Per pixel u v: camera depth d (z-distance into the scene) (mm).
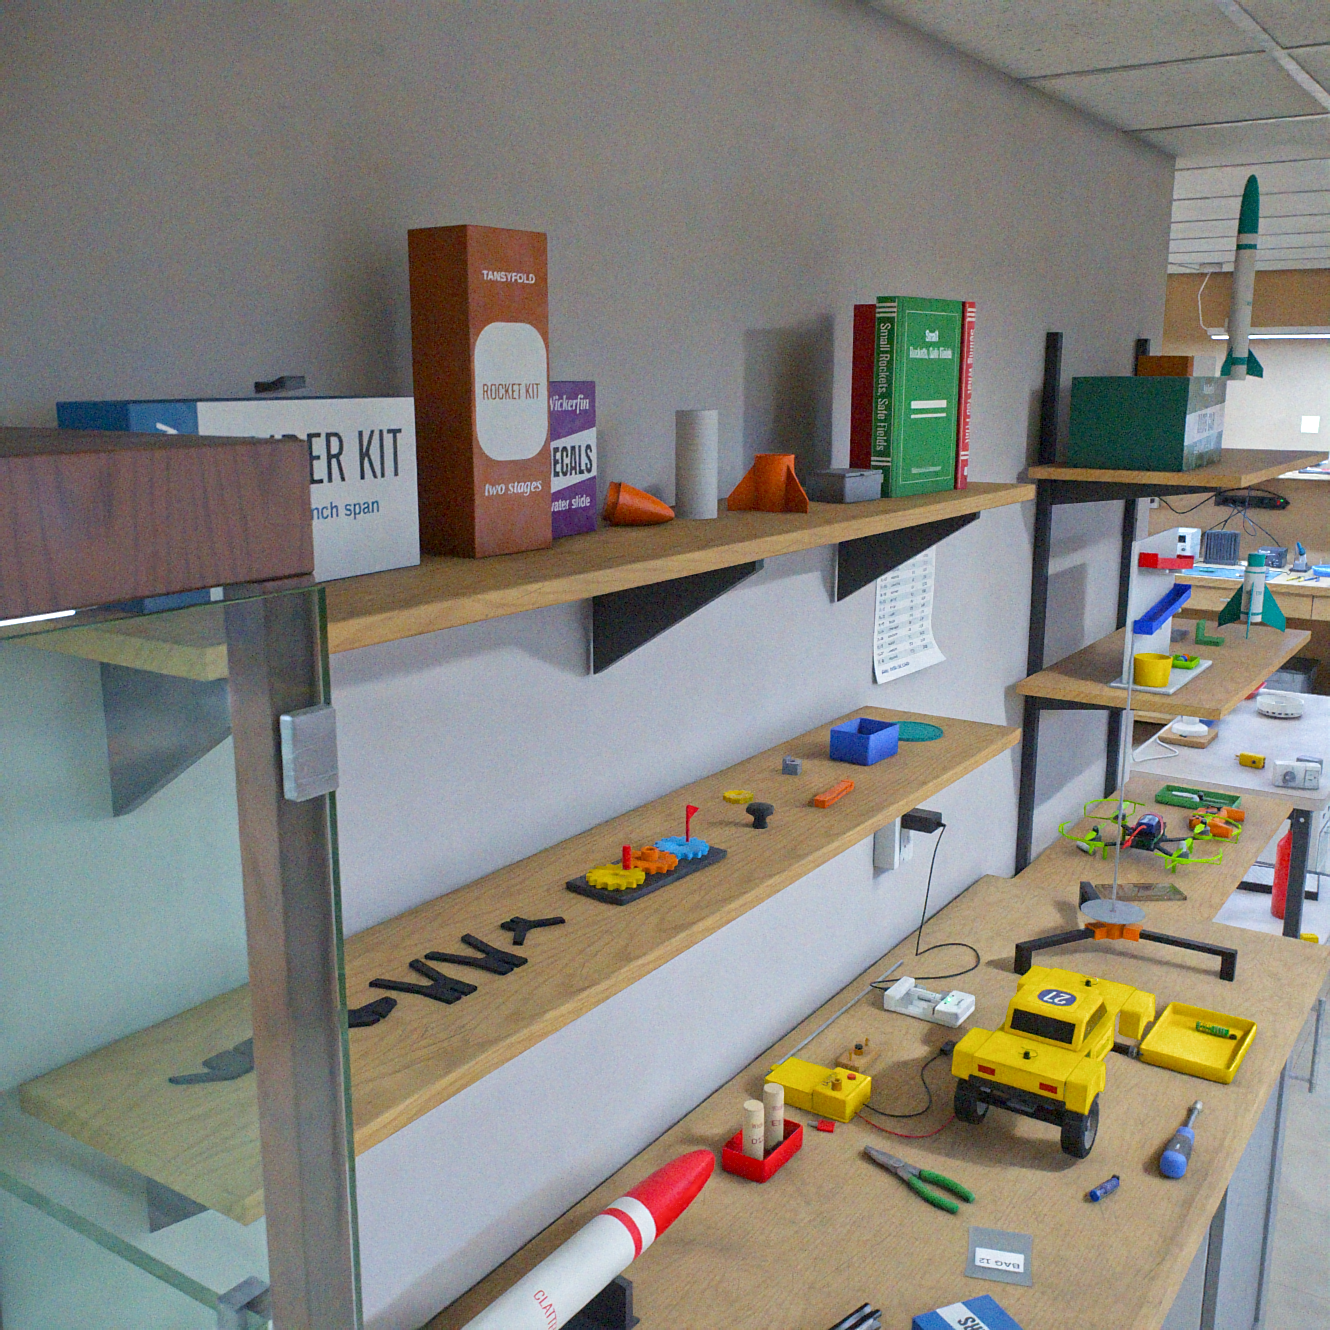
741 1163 1611
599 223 1402
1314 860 4636
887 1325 1366
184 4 978
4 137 882
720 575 1356
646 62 1435
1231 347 2916
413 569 1053
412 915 1259
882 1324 1368
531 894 1310
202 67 996
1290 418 6637
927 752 1800
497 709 1359
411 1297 1358
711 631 1680
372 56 1127
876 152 1891
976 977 2150
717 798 1605
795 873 1393
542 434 1151
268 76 1045
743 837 1471
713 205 1571
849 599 1988
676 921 1247
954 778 1732
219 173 1019
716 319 1605
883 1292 1415
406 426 1046
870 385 1810
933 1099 1790
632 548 1180
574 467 1264
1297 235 4899
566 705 1453
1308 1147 3307
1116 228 2815
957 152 2115
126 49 945
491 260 1081
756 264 1665
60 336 930
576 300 1386
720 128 1564
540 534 1166
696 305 1567
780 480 1480
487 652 1337
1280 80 2287
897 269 1989
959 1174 1623
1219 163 3203
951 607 2317
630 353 1473
